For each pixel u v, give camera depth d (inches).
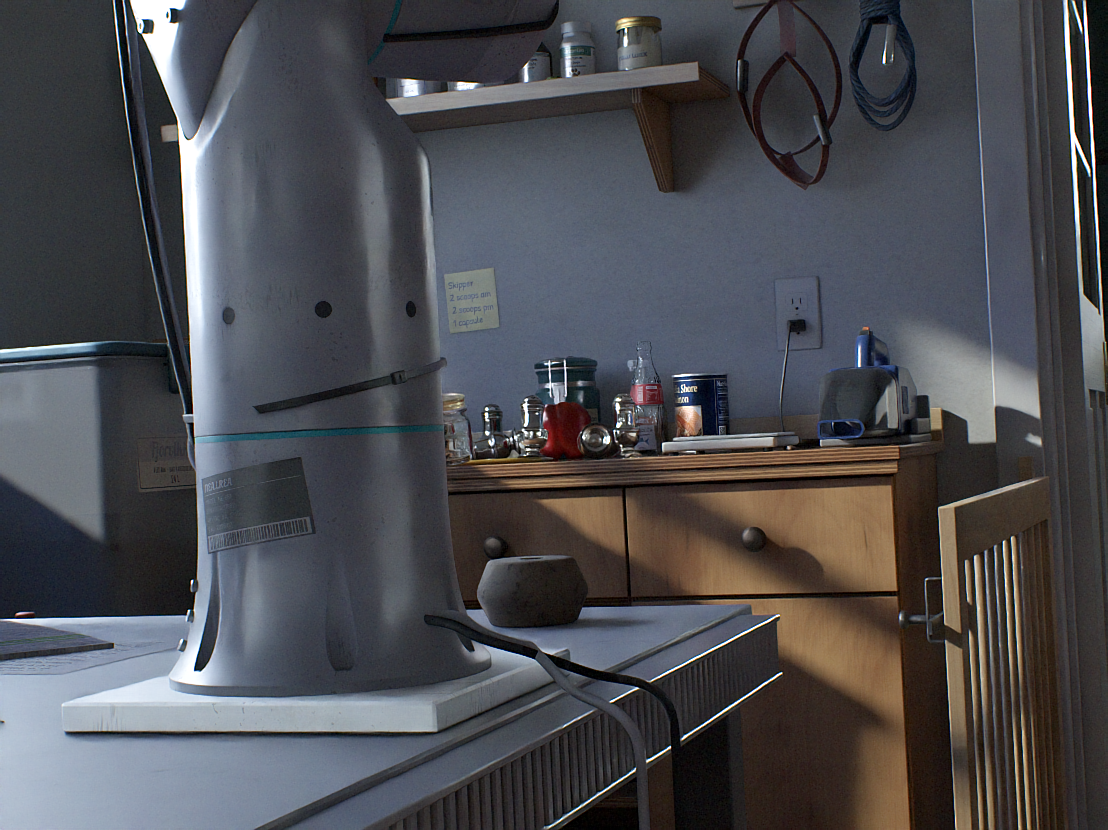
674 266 116.01
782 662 96.11
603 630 47.30
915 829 94.74
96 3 125.06
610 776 35.07
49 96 119.26
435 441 35.37
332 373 33.79
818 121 109.96
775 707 96.24
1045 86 111.53
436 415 35.51
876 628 94.48
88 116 123.41
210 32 33.77
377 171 34.34
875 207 111.80
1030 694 95.34
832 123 111.18
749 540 95.37
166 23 34.53
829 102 112.72
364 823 24.83
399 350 34.50
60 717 36.06
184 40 34.06
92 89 124.04
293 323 33.74
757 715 96.56
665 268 116.20
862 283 112.08
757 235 114.23
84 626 56.20
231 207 34.07
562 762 32.56
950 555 73.96
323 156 33.86
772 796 96.30
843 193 112.45
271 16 33.72
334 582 33.67
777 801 96.21
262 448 33.83
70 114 121.41
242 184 33.96
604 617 50.76
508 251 119.71
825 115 110.73
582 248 118.03
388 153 34.54
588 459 102.66
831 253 112.70
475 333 120.49
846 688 95.00
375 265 34.22
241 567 33.98
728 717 50.84
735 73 112.14
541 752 31.63
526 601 48.62
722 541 97.16
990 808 80.98
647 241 116.59
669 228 116.11
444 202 121.20
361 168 34.14
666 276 116.18
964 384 110.07
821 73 112.88
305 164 33.80
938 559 108.53
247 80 33.83
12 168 115.06
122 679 41.92
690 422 108.99
